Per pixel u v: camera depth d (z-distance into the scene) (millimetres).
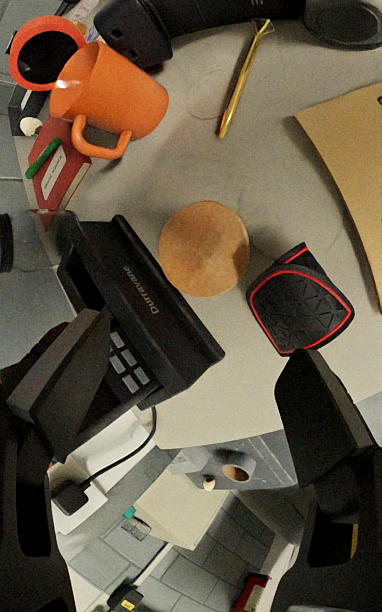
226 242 169
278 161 142
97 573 414
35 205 348
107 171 230
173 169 187
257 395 194
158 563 599
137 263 210
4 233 182
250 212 163
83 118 129
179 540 488
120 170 220
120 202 229
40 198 305
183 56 148
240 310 185
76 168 239
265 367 184
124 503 211
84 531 150
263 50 113
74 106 114
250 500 1224
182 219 184
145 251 213
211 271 181
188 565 656
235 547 880
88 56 109
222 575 670
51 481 169
